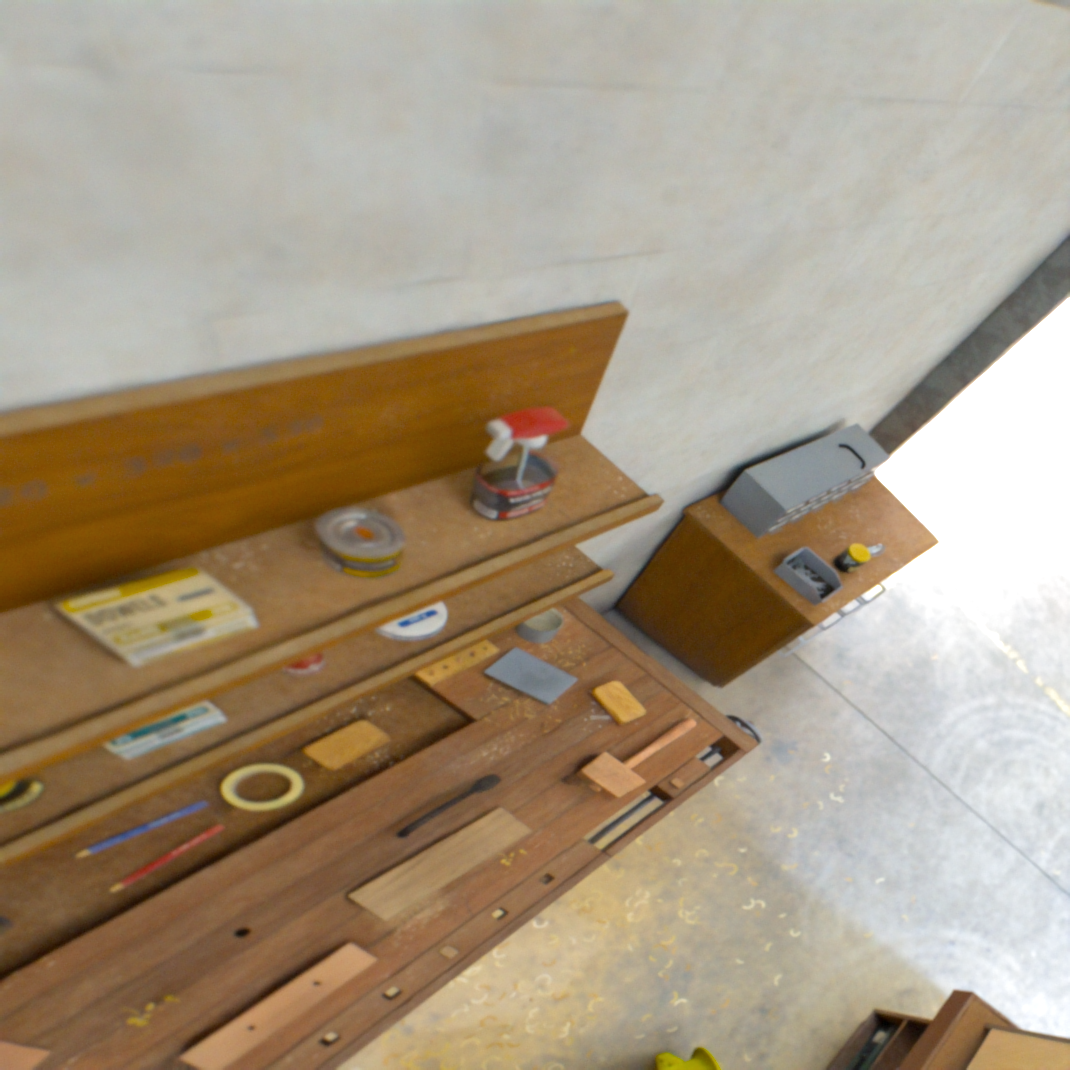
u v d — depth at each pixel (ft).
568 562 4.482
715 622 7.697
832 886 9.352
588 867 5.227
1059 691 13.256
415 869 4.572
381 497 3.033
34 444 1.813
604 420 3.841
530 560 3.321
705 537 6.614
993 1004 10.327
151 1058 3.736
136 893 3.985
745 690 9.427
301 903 4.252
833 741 10.009
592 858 5.260
